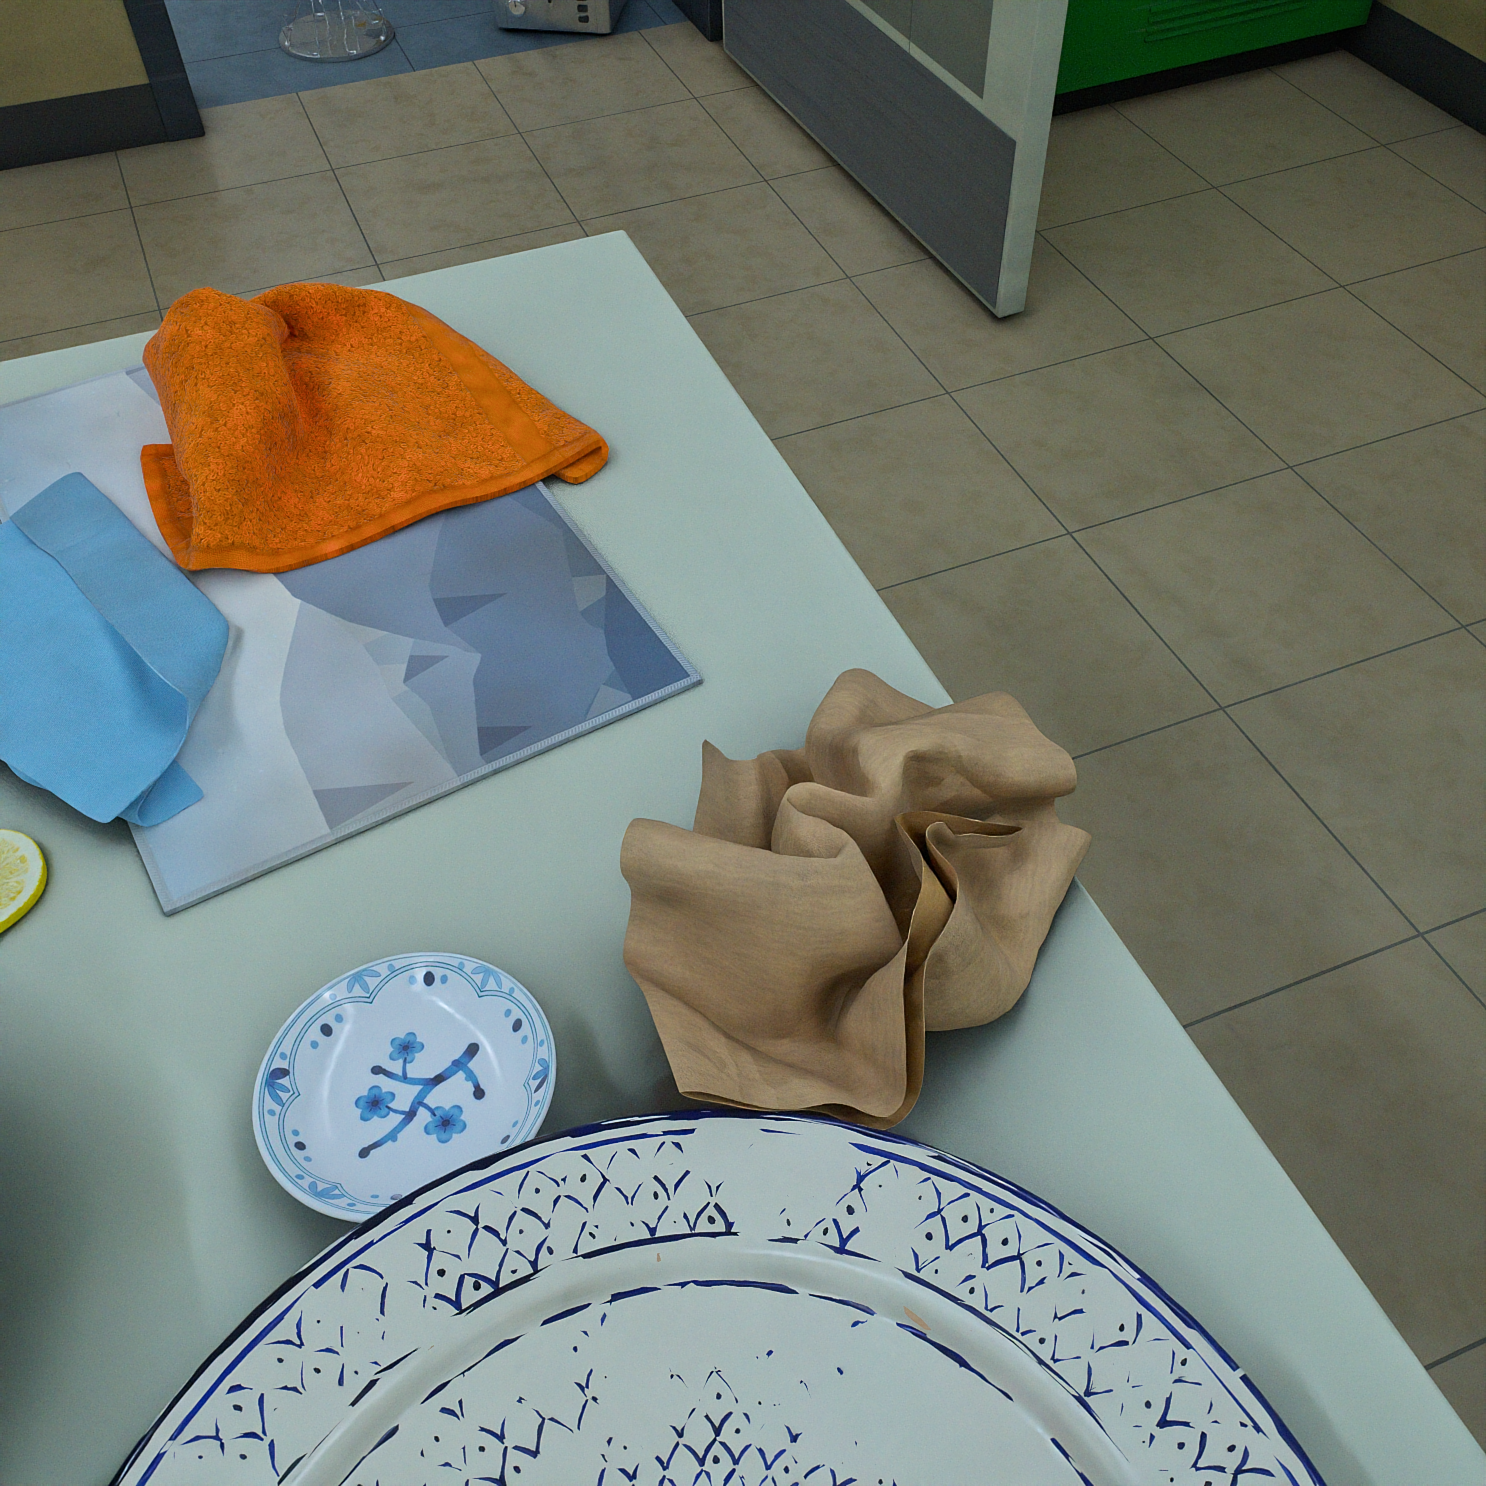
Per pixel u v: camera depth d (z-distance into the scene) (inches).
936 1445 16.53
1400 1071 53.12
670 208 95.29
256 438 27.51
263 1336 16.67
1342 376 81.64
